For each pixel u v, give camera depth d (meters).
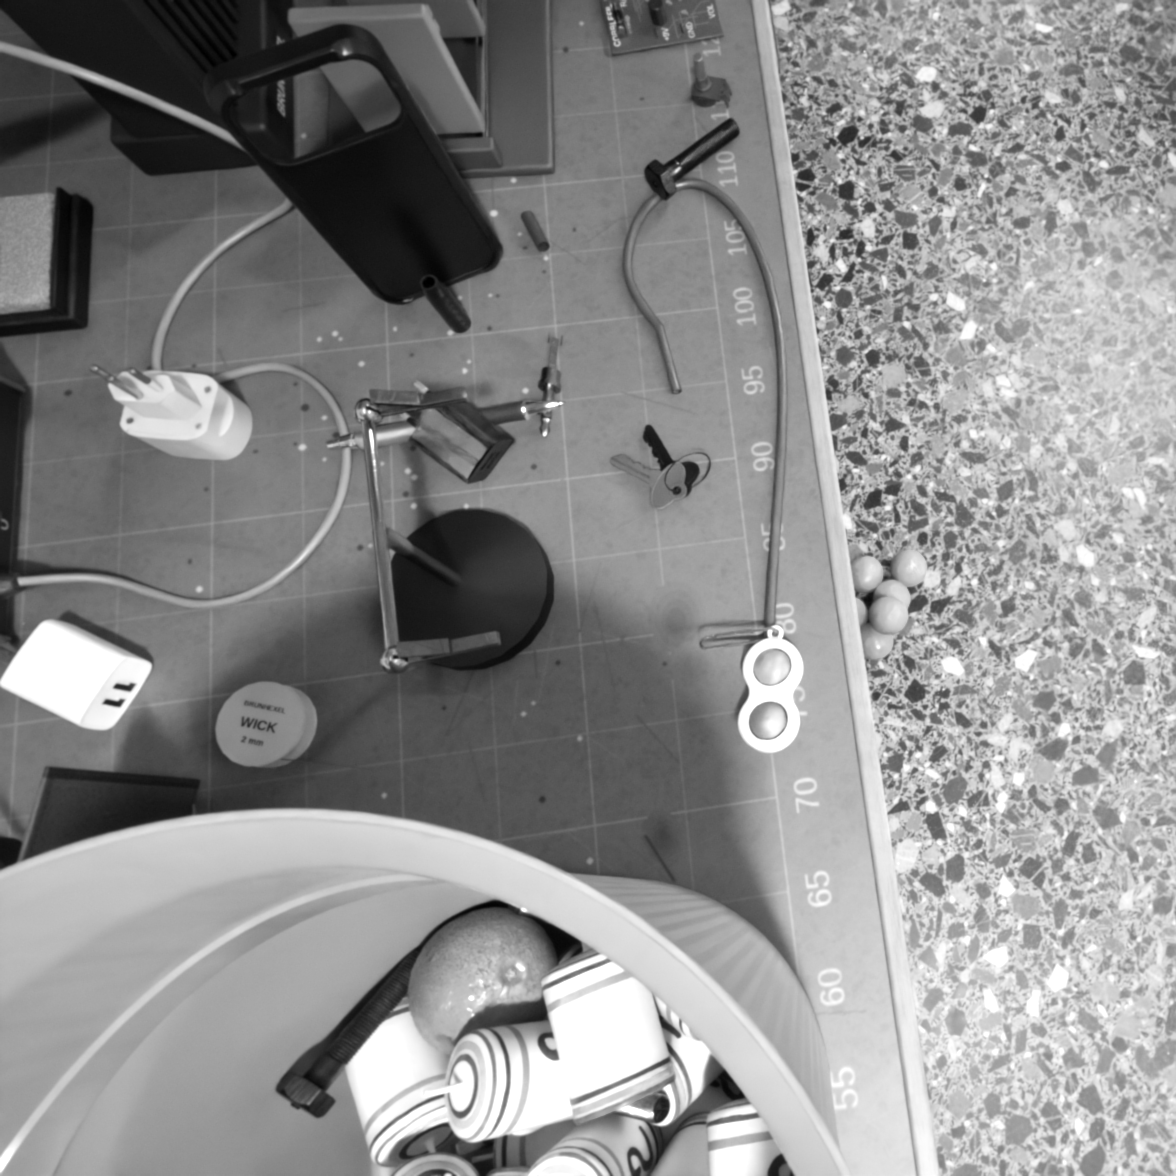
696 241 0.543
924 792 1.369
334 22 0.449
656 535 0.501
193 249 0.526
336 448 0.498
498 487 0.503
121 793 0.412
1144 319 1.565
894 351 1.528
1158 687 1.422
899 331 1.537
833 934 0.460
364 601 0.485
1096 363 1.542
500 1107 0.327
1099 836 1.367
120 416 0.501
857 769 0.479
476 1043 0.338
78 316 0.505
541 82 0.553
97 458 0.495
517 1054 0.338
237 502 0.494
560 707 0.478
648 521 0.503
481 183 0.544
